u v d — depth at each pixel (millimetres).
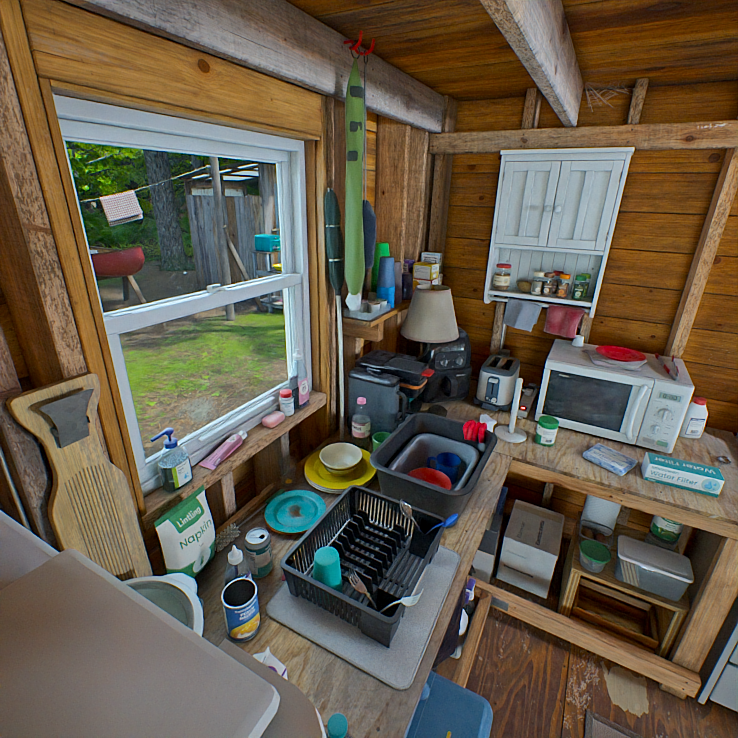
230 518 1273
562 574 2187
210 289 1151
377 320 1609
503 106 2004
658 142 1628
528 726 1561
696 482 1452
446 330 1703
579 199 1723
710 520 1396
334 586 1006
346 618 969
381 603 978
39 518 803
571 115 1565
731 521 1345
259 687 135
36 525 804
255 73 1041
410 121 1731
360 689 861
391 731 795
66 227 745
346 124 1265
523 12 724
